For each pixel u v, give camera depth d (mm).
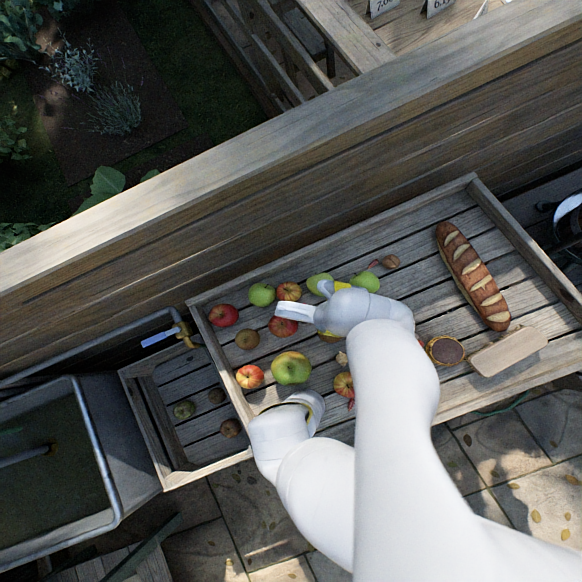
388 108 504
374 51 763
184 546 1547
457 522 111
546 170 1197
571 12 478
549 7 486
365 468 167
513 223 726
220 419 1093
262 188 591
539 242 1146
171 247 663
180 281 847
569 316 711
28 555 845
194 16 2369
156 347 1428
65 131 2356
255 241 795
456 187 775
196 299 828
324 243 795
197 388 1131
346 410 756
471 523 110
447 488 125
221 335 853
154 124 2214
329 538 228
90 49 2495
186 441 1099
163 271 757
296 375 719
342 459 266
